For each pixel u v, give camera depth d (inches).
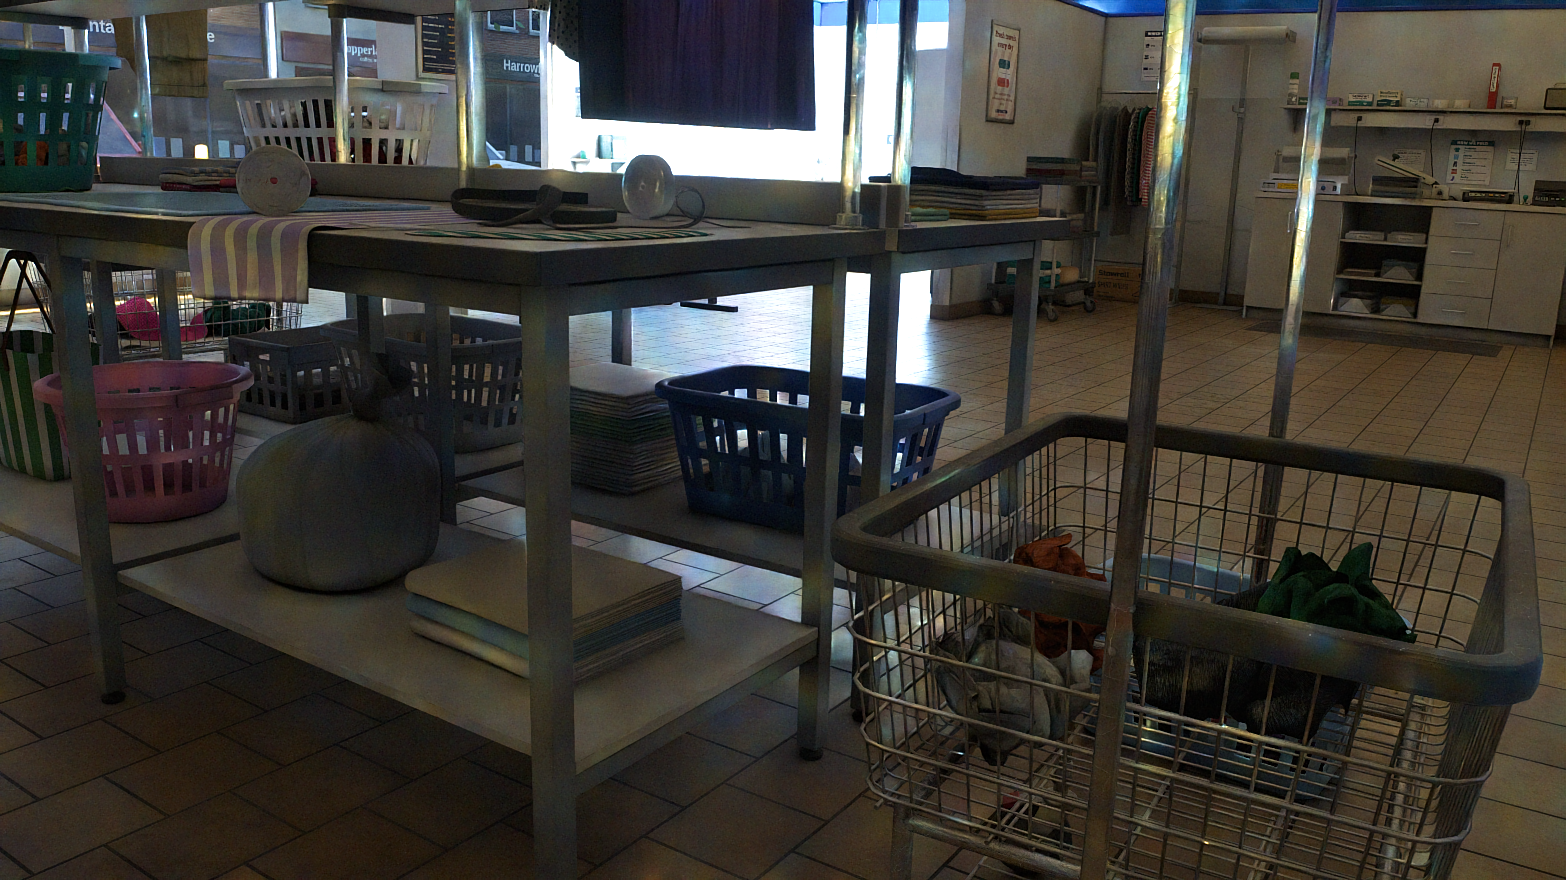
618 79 60.87
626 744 63.02
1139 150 355.78
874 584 83.83
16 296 103.98
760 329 283.62
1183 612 36.46
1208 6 466.73
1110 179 364.38
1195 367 249.39
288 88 123.09
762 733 84.55
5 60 92.11
